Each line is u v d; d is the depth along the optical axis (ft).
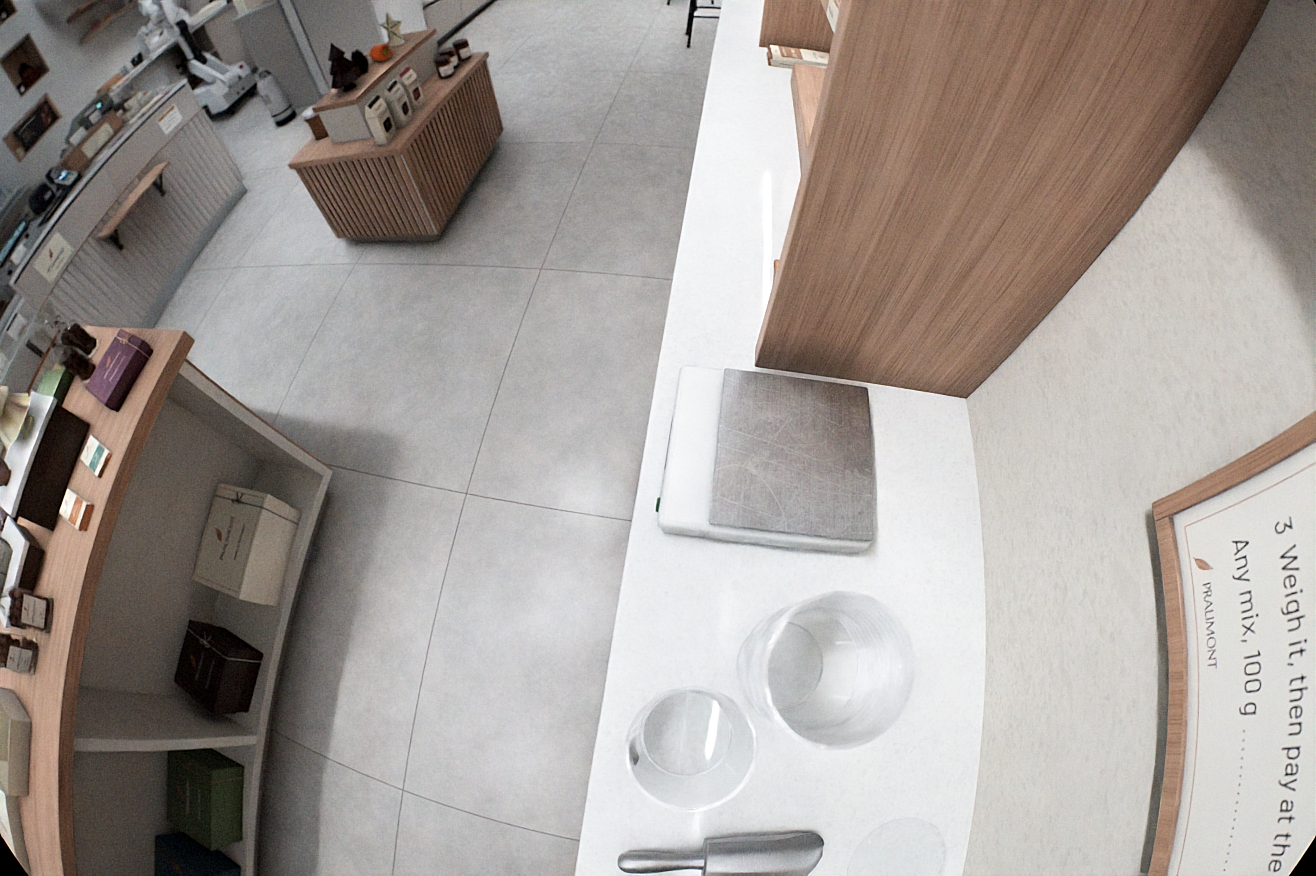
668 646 1.420
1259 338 0.499
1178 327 0.739
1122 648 0.783
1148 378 0.843
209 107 9.017
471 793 3.311
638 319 5.488
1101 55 0.571
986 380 1.664
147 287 5.423
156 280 5.608
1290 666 0.307
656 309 5.552
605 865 1.099
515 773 3.420
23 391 3.224
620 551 4.331
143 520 2.715
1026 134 0.806
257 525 3.390
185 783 2.324
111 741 1.510
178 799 2.230
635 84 8.169
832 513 1.447
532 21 10.312
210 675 2.811
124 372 2.027
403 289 5.790
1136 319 0.886
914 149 0.937
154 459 2.846
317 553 4.237
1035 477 1.296
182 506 3.174
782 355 1.766
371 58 4.620
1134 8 0.447
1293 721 0.255
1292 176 0.344
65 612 1.418
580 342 5.351
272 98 7.860
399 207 5.416
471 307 5.611
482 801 3.284
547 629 4.009
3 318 2.718
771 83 2.975
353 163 4.770
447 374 5.185
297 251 6.296
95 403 2.067
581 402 5.014
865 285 1.371
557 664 3.872
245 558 3.251
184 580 3.148
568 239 6.102
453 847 3.056
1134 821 0.526
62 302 3.771
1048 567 1.154
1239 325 0.552
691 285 2.056
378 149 4.592
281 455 3.819
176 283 6.159
